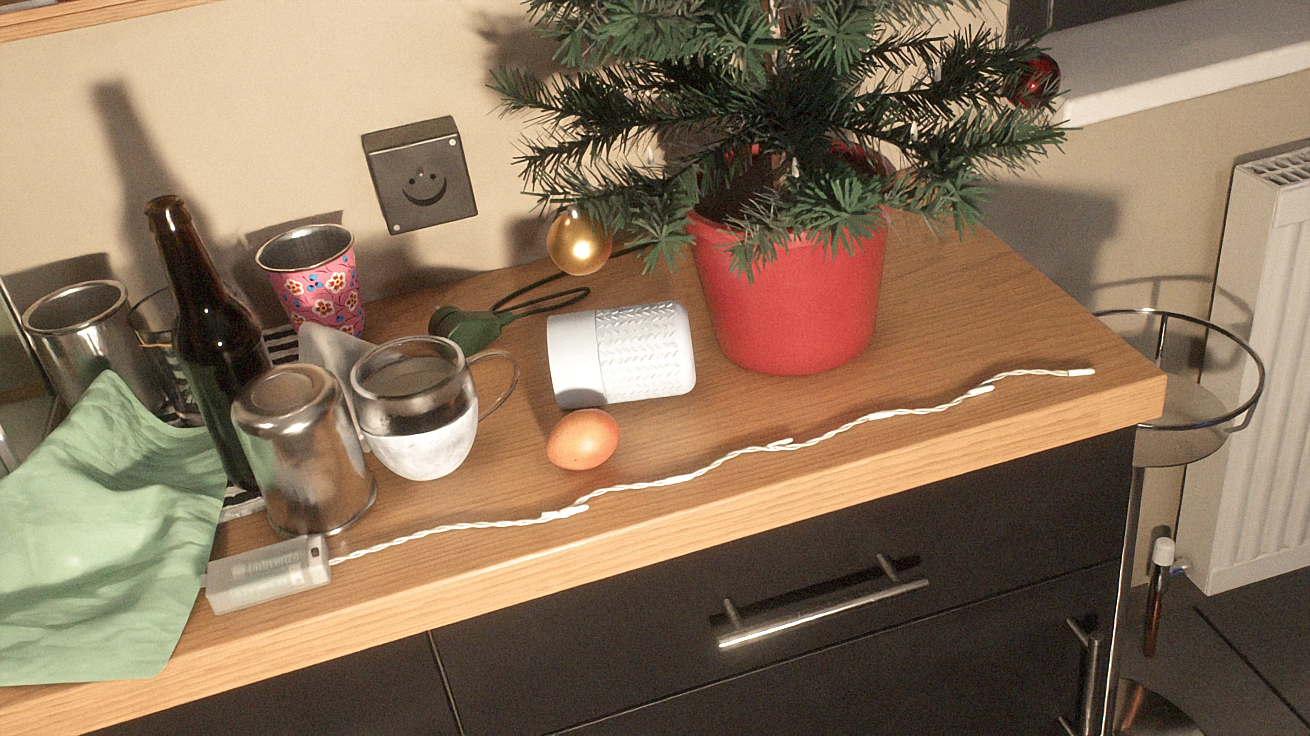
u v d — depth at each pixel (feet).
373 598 2.591
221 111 3.314
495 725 2.997
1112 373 2.911
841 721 3.362
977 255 3.461
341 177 3.501
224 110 3.315
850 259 2.857
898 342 3.142
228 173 3.408
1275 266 4.262
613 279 3.628
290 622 2.564
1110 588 3.375
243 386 2.700
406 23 3.325
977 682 3.435
